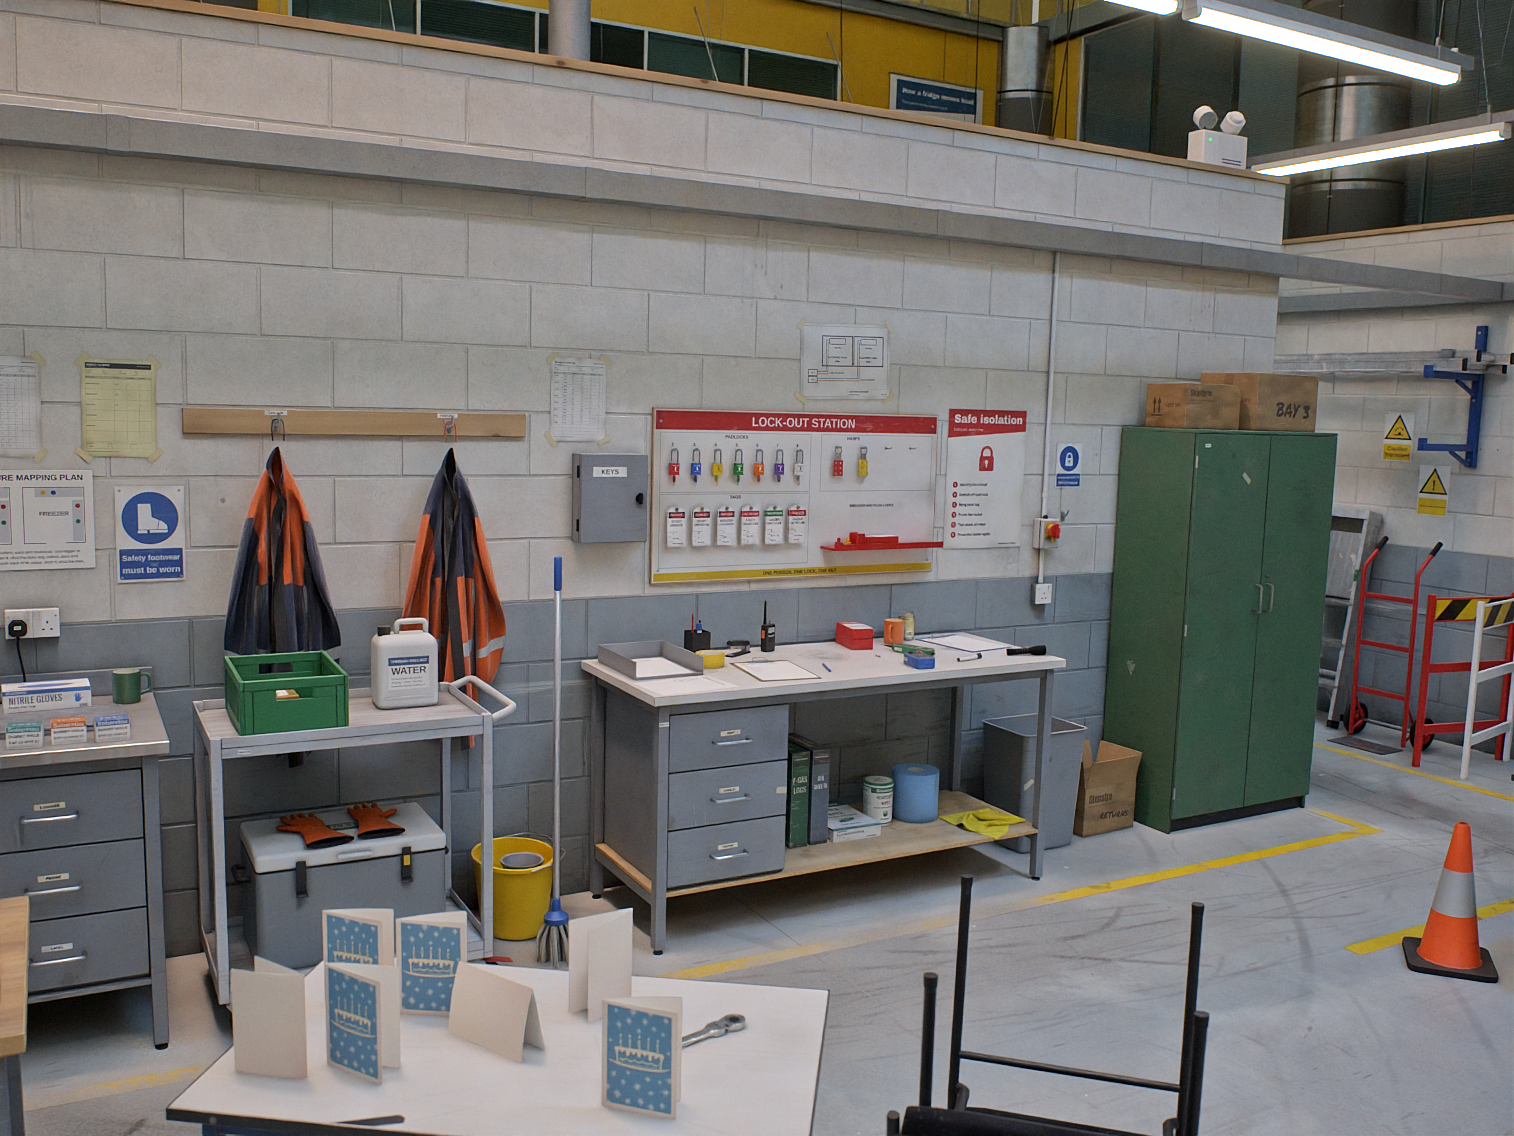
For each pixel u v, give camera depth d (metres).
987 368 5.539
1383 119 10.241
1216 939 4.614
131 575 4.022
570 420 4.662
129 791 3.504
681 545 4.891
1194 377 6.136
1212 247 5.957
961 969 2.512
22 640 3.900
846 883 5.084
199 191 3.988
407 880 3.915
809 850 4.817
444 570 4.459
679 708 4.296
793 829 4.828
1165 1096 3.527
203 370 4.056
